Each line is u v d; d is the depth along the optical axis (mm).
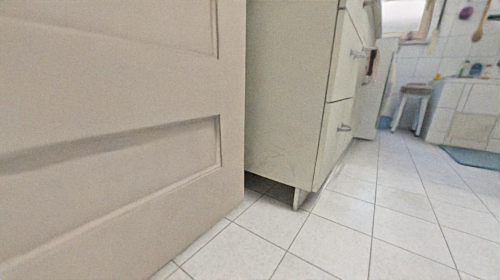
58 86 236
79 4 244
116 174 330
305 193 736
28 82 214
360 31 681
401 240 562
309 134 574
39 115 227
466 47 1794
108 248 331
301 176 629
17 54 202
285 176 666
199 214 521
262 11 551
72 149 271
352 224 625
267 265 472
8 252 236
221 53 464
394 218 659
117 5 279
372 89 1499
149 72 329
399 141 1650
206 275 441
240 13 489
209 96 462
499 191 861
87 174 293
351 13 497
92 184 302
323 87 515
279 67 570
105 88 279
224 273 448
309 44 504
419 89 1741
